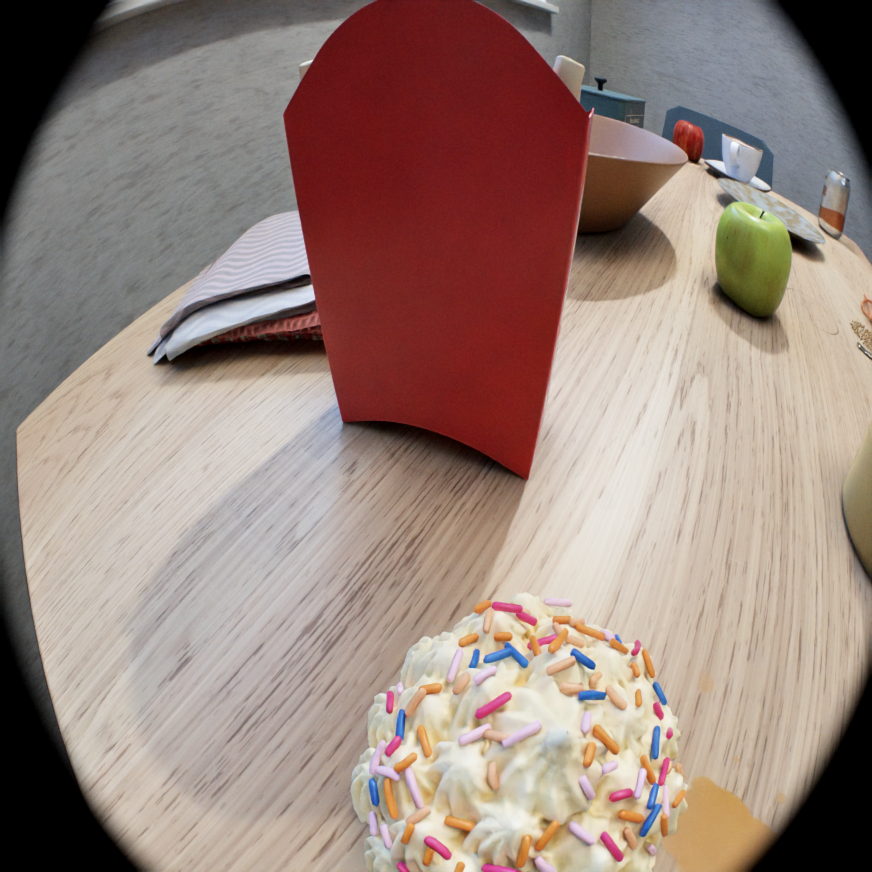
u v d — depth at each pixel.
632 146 0.420
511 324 0.145
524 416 0.163
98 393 0.233
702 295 0.296
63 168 0.284
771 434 0.191
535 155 0.113
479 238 0.133
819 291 0.335
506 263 0.134
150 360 0.255
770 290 0.253
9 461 0.305
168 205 0.432
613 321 0.264
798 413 0.201
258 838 0.087
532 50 0.096
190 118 0.410
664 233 0.385
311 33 0.502
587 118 0.101
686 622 0.131
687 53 1.090
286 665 0.127
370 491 0.178
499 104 0.108
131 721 0.103
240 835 0.087
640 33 1.164
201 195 0.470
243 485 0.180
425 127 0.120
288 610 0.141
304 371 0.235
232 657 0.127
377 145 0.128
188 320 0.242
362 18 0.105
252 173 0.525
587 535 0.160
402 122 0.121
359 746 0.111
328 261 0.160
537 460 0.187
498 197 0.124
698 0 0.945
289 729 0.113
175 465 0.188
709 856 0.074
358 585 0.149
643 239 0.368
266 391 0.224
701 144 0.685
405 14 0.101
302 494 0.177
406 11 0.100
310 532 0.164
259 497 0.176
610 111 0.596
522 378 0.155
